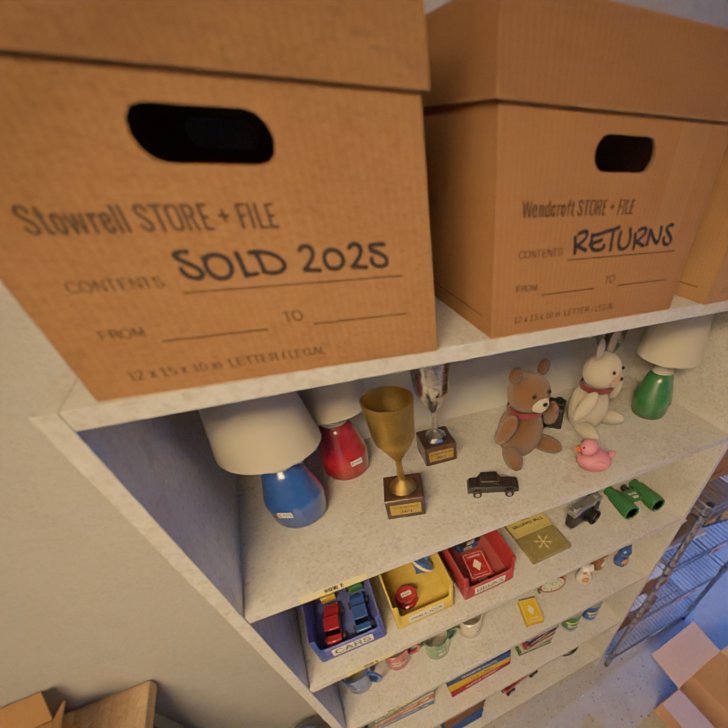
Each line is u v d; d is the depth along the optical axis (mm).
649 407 987
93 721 1009
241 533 678
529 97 320
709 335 946
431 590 963
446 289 530
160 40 220
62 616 850
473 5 301
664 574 1419
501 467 843
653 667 2066
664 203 452
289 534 680
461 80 344
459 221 438
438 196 465
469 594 936
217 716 1383
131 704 1042
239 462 538
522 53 300
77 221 253
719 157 448
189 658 1125
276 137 269
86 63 218
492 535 1036
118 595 883
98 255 268
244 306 324
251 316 330
